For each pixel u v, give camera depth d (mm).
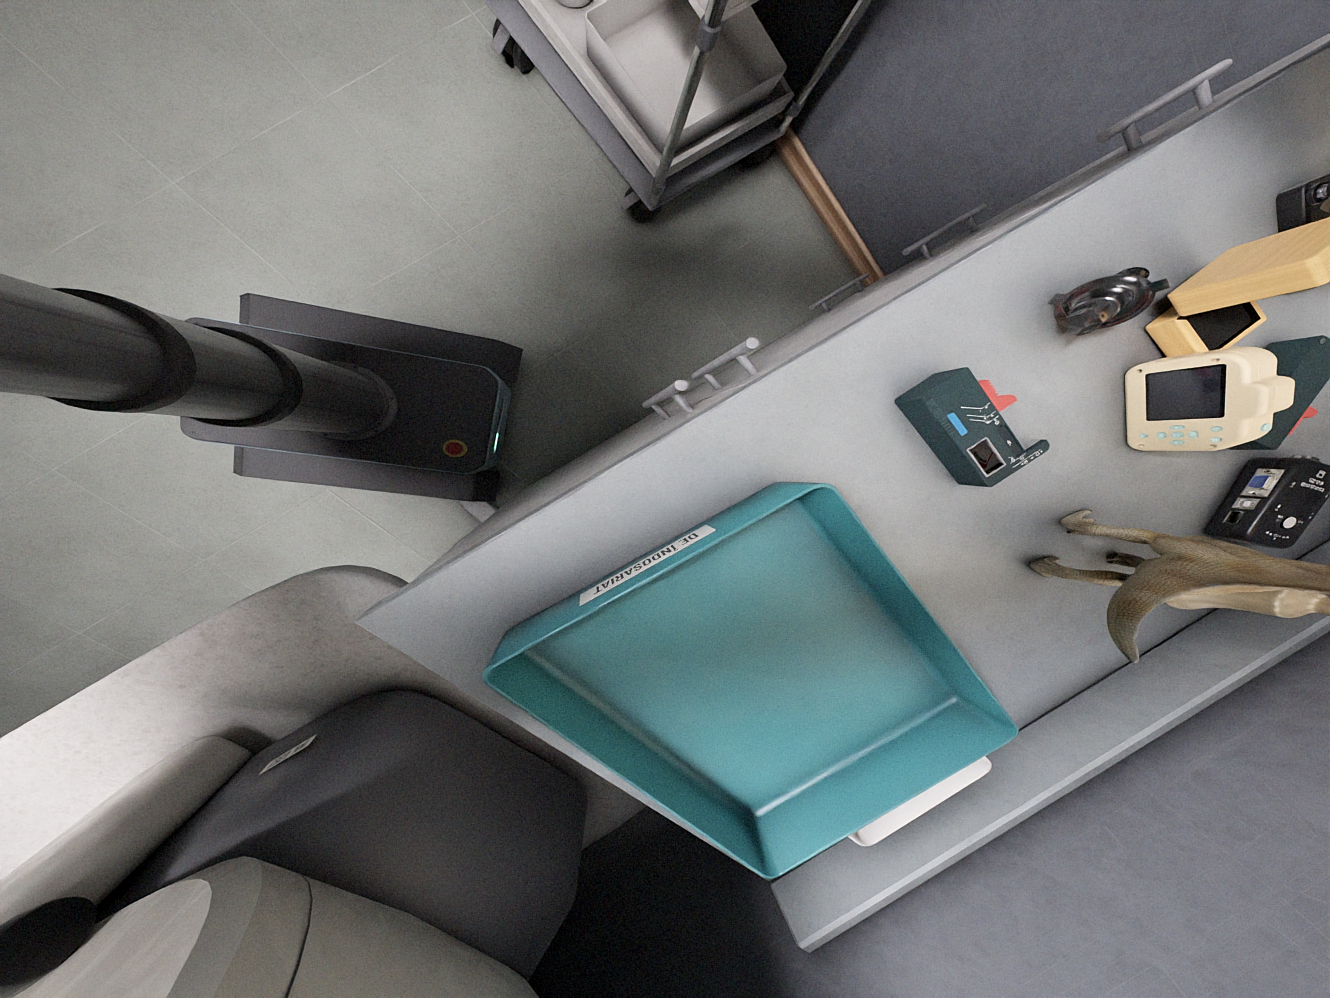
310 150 829
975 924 290
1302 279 214
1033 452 265
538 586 254
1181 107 529
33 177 772
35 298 282
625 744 272
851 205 957
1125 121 381
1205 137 253
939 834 330
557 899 325
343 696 375
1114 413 295
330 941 186
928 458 279
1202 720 322
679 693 290
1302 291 296
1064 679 360
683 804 272
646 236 973
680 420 343
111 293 834
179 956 162
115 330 327
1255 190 269
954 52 639
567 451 1071
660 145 778
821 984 303
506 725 412
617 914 420
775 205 1004
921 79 693
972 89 657
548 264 953
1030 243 252
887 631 308
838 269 1070
